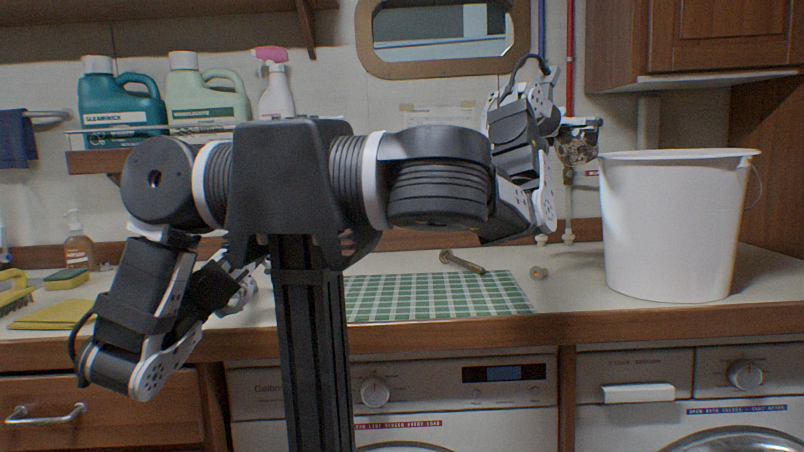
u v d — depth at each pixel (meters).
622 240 0.936
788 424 0.914
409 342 0.817
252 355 0.822
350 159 0.490
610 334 0.814
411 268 1.242
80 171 1.250
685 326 0.811
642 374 0.893
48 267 1.448
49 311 1.002
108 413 0.839
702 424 0.914
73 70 1.364
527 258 1.280
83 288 1.216
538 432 0.918
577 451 0.925
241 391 0.901
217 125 1.231
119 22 1.341
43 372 0.981
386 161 0.510
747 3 1.057
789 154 1.173
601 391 0.899
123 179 0.563
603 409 0.910
